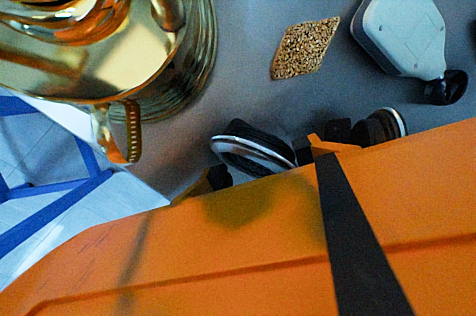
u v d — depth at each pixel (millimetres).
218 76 133
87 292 57
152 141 138
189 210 74
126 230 80
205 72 105
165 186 149
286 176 67
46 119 902
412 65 134
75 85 60
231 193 72
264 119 147
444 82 149
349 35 141
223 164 126
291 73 136
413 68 135
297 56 134
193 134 141
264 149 88
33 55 56
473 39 159
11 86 57
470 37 158
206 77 108
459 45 159
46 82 58
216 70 132
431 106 171
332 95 152
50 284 68
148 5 57
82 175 998
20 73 57
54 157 952
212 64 107
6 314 61
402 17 121
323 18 135
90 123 128
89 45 57
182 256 54
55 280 69
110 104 66
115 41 58
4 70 56
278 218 52
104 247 75
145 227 76
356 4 136
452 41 157
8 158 920
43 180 973
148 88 68
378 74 153
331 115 156
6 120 877
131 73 61
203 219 65
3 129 884
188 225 66
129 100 71
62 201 660
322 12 133
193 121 139
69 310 58
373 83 155
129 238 73
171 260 55
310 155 102
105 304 54
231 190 74
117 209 1081
